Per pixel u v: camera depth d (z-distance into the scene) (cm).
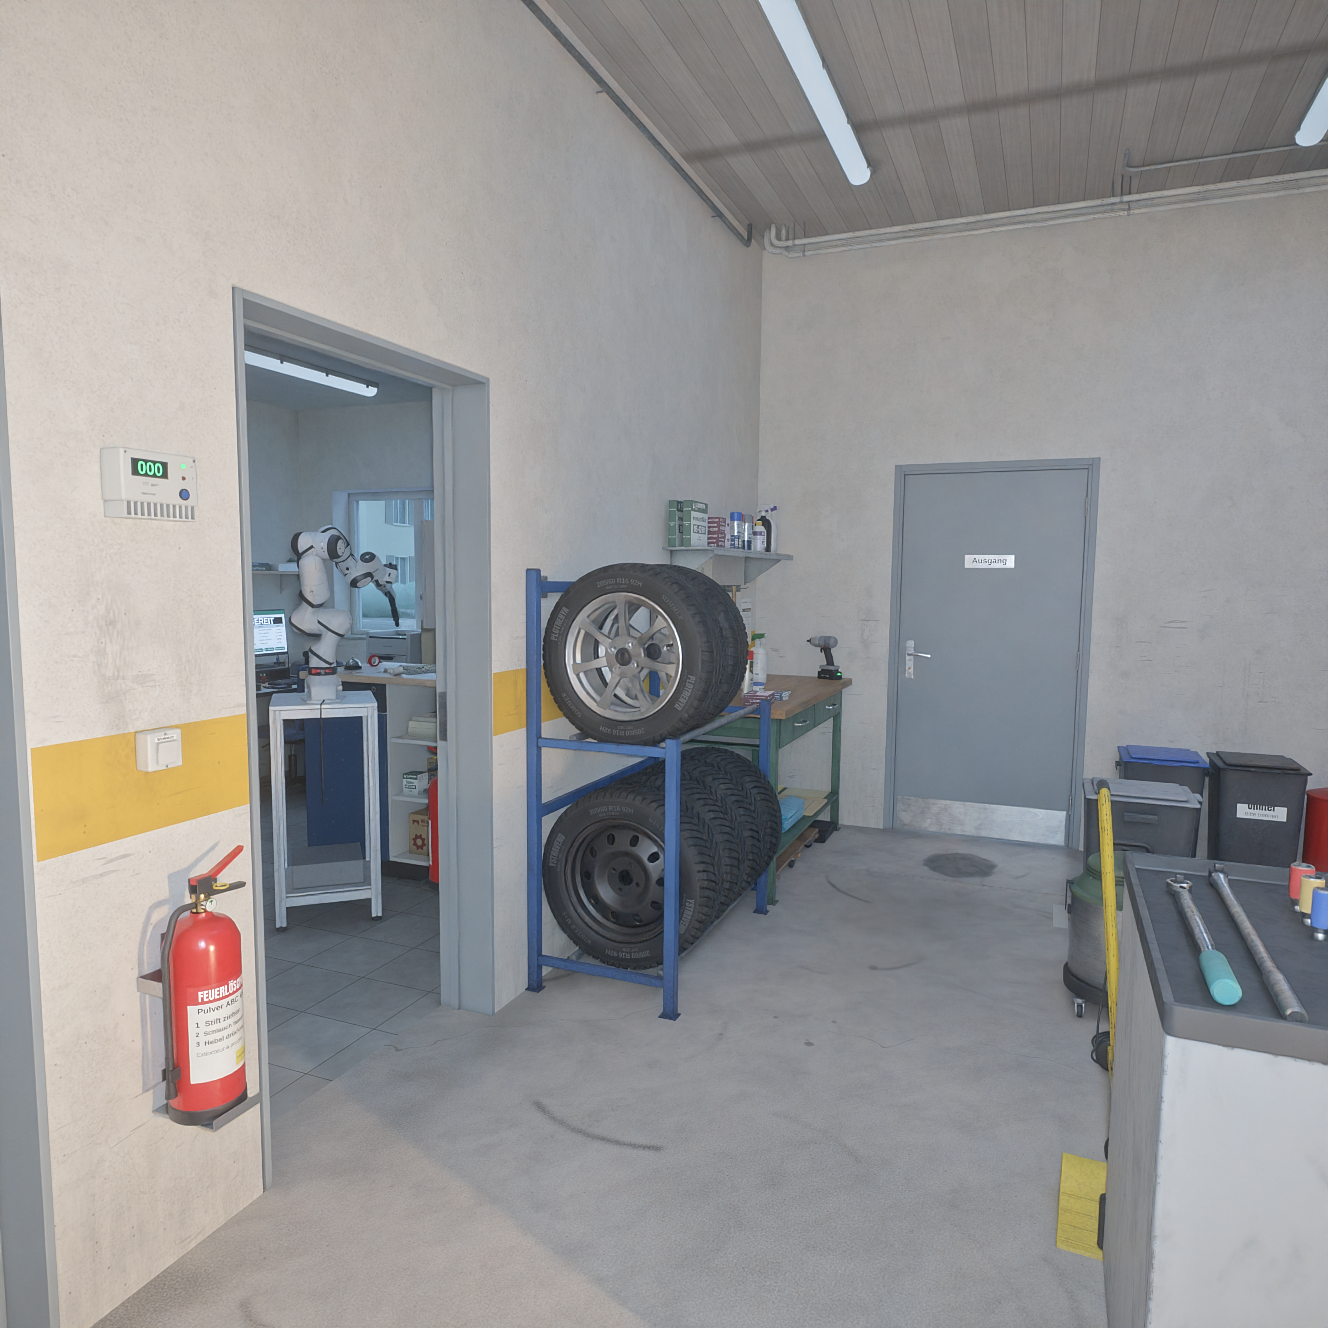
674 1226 212.4
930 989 336.9
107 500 176.3
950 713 534.4
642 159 392.1
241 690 209.6
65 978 174.5
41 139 163.4
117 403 178.8
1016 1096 267.3
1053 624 509.3
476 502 297.9
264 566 641.9
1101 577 497.8
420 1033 300.9
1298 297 453.7
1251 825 443.4
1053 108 383.7
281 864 382.9
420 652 640.6
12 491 161.9
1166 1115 115.4
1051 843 519.3
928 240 516.5
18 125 159.7
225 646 205.0
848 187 462.8
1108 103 379.3
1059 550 504.9
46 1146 172.2
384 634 656.6
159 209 185.2
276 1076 274.3
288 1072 276.6
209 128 195.0
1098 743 505.4
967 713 530.8
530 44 307.8
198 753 199.7
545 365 326.3
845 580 550.6
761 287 553.7
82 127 170.0
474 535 299.2
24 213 161.3
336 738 454.7
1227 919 150.4
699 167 441.9
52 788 170.6
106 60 173.6
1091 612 500.6
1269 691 472.6
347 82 231.3
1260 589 470.3
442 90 266.2
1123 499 490.5
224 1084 189.6
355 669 470.3
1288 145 412.8
